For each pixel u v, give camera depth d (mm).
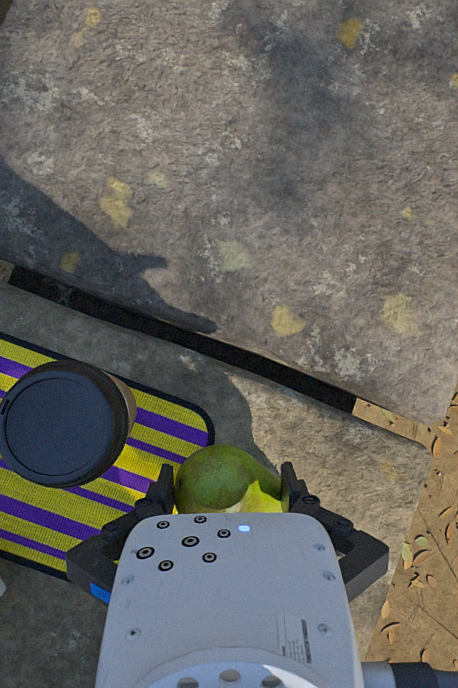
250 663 121
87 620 309
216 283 330
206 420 320
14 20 336
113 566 204
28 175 328
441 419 337
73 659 307
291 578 171
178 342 401
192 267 330
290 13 348
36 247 325
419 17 354
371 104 347
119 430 217
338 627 151
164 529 206
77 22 338
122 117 335
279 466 323
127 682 131
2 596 307
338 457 326
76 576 207
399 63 350
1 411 207
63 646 307
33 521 309
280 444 324
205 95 340
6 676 304
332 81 346
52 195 328
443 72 352
